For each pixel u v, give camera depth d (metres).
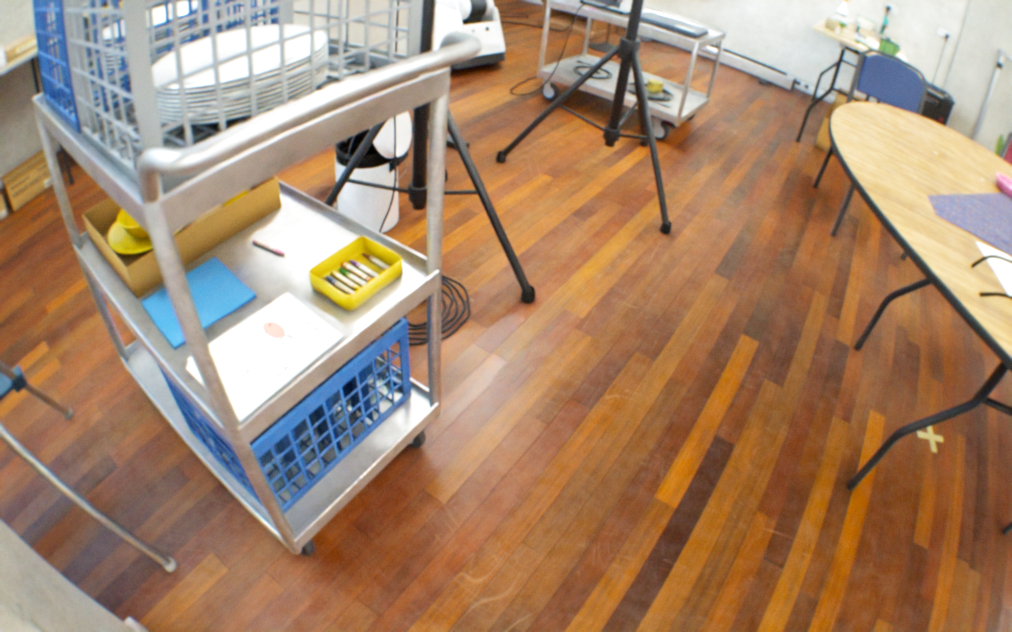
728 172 2.521
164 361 0.719
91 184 1.955
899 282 2.070
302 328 0.829
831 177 2.725
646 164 2.446
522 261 1.827
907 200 0.912
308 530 0.922
